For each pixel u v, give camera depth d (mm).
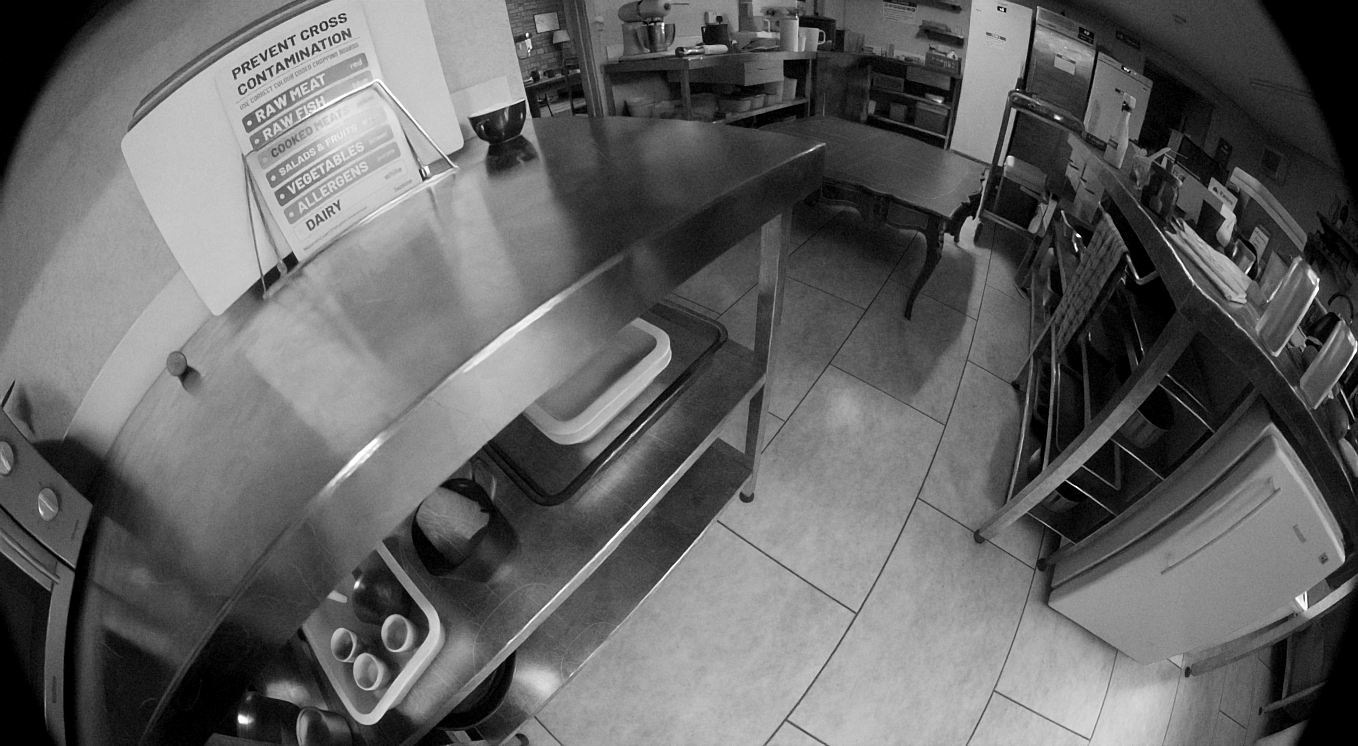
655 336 617
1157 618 391
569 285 218
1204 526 262
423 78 370
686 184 300
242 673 107
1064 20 1223
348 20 233
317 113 280
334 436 163
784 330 1489
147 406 242
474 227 297
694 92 2329
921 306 1534
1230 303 185
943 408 1195
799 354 1404
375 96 329
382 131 364
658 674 806
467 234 289
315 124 286
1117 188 490
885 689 711
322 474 148
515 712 614
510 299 216
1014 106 1221
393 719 338
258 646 118
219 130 184
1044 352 1037
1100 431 478
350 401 178
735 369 673
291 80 226
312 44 218
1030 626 706
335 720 303
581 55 1661
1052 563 753
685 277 299
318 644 346
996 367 1284
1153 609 400
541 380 234
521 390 225
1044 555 817
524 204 312
